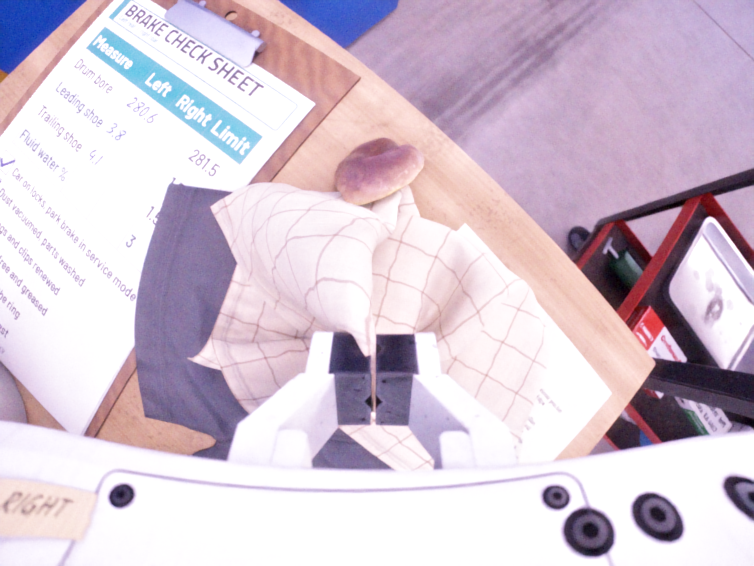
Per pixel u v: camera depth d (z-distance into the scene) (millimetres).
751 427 644
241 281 250
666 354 597
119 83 258
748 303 653
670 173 1192
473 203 273
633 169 1182
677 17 1233
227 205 250
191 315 254
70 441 59
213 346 207
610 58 1200
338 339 101
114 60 259
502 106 1164
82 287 251
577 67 1189
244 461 68
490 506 53
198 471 58
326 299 116
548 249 274
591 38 1200
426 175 272
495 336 259
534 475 57
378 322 238
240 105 262
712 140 1213
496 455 69
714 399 337
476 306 228
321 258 128
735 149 1219
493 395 256
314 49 269
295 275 146
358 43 1150
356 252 129
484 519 51
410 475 59
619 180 1176
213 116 261
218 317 232
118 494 51
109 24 260
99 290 251
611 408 272
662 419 633
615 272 961
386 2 1055
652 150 1191
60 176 253
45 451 56
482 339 261
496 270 236
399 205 251
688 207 637
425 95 1152
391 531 50
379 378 91
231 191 259
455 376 261
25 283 247
